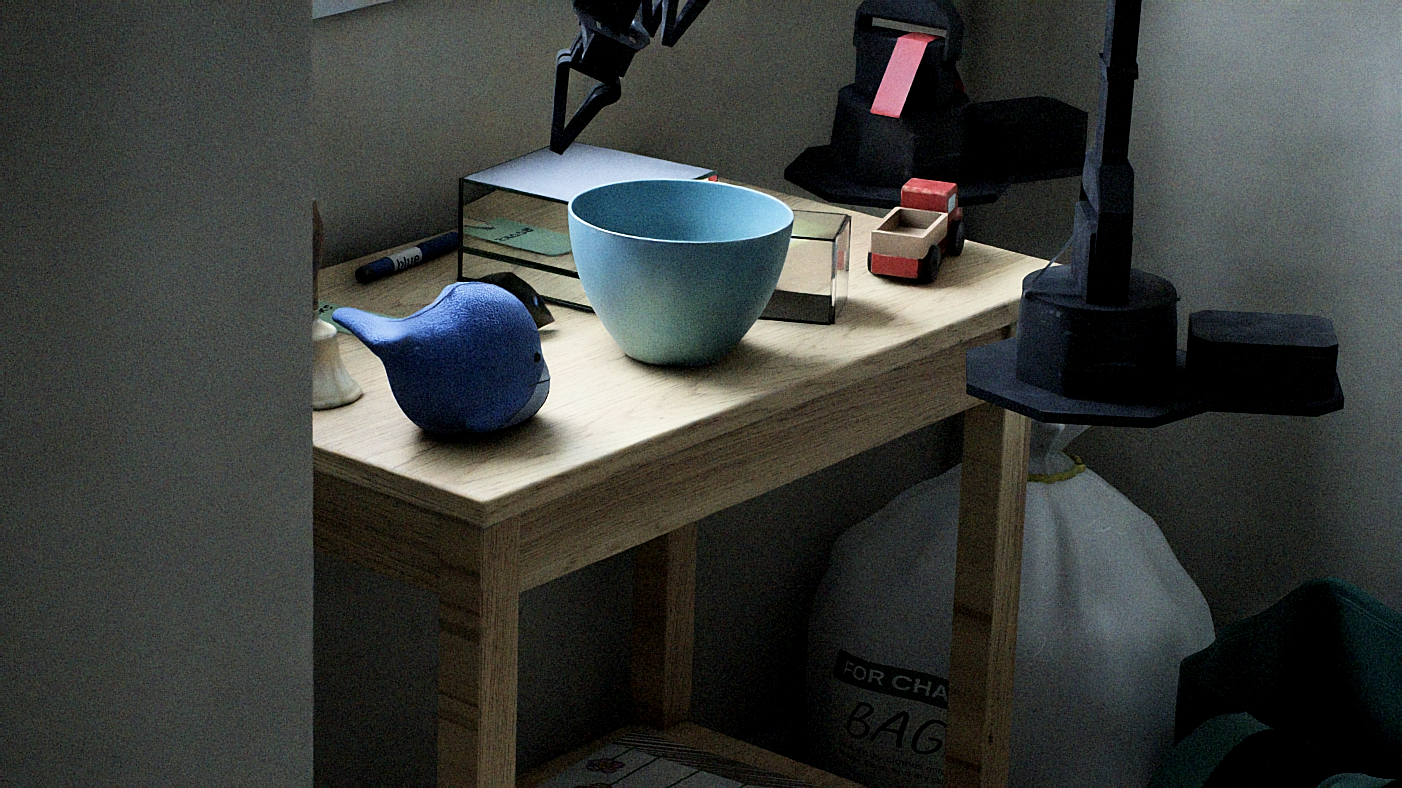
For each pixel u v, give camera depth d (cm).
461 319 288.9
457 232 343.0
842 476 405.0
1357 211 379.9
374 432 293.1
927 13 356.1
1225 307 392.5
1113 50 298.1
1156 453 402.5
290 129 128.7
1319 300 385.2
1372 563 388.8
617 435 294.2
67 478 124.5
